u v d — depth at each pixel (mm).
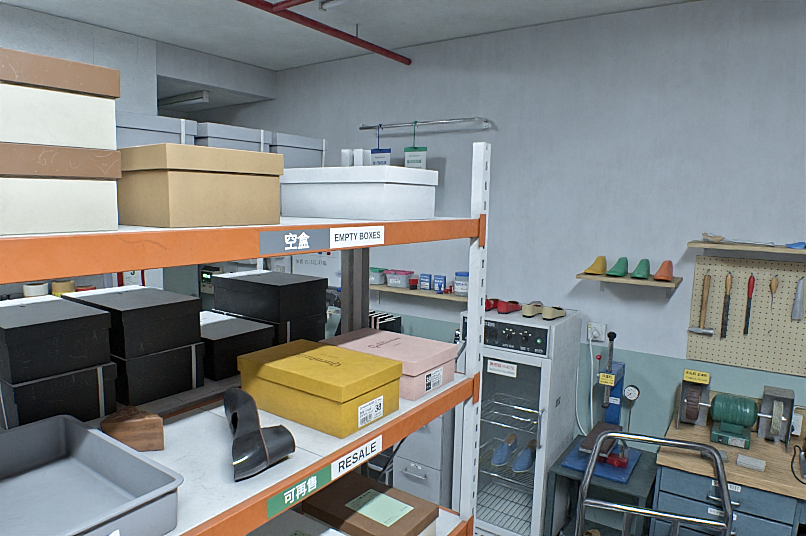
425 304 3346
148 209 710
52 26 2626
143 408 1140
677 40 2394
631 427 2696
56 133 558
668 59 2425
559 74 2724
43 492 786
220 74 3500
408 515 1318
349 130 3551
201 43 3166
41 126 544
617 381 2469
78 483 818
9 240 499
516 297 2992
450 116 3110
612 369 2482
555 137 2772
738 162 2310
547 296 2887
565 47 2691
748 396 2376
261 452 866
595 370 2775
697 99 2376
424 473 2880
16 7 2479
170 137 1171
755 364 2334
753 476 1902
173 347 1220
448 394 1281
